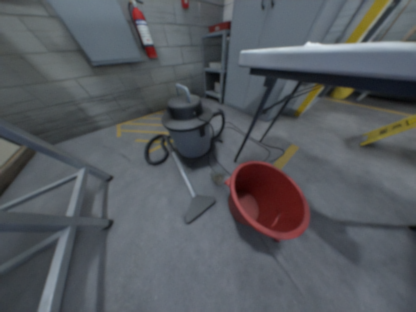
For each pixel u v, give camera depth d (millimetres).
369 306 364
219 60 1858
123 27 920
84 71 1008
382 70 169
